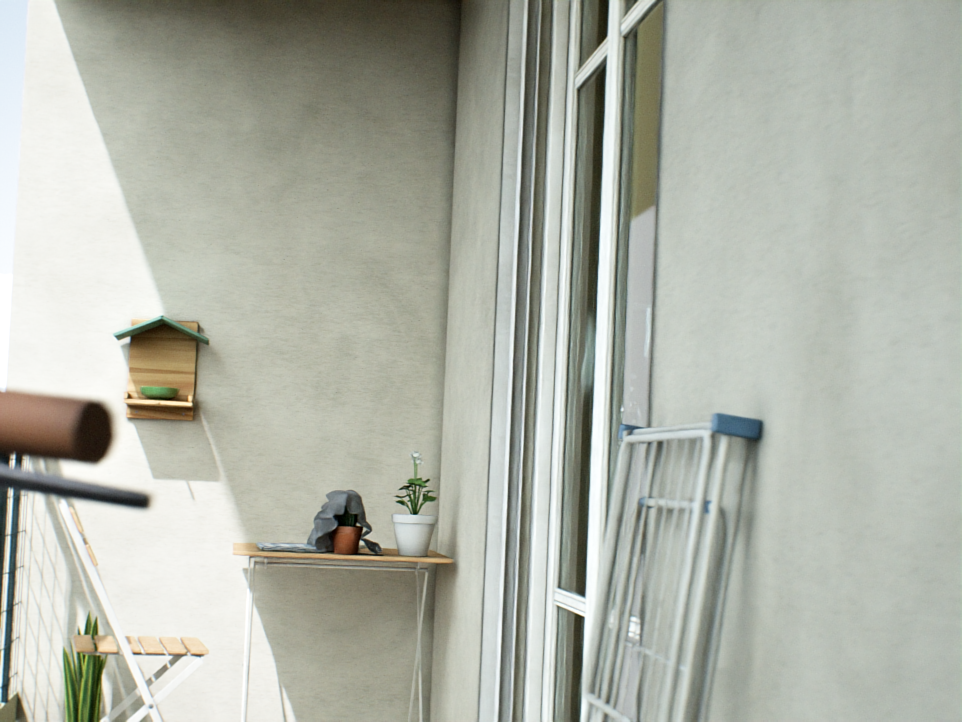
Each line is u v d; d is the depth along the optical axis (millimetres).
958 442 1586
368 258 5680
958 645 1563
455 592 5124
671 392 2659
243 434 5599
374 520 5636
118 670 5510
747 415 2253
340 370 5649
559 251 4522
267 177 5653
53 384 5533
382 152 5705
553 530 4420
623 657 2670
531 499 4545
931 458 1646
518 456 4544
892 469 1743
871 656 1774
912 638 1669
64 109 5584
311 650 5588
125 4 5627
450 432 5448
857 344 1861
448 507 5400
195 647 4914
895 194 1773
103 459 785
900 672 1695
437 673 5464
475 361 4943
